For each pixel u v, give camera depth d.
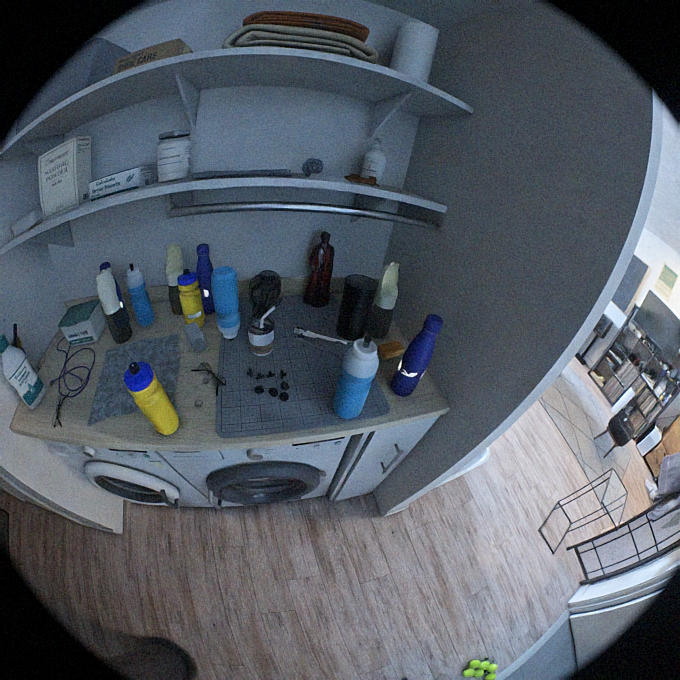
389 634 0.612
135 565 0.579
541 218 0.349
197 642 0.376
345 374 0.501
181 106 0.386
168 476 0.653
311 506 1.163
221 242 0.778
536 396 0.474
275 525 1.039
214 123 0.478
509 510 1.203
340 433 0.578
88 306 0.550
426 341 0.559
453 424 0.676
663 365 1.383
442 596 0.785
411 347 0.591
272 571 0.837
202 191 0.627
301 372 0.689
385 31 0.327
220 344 0.709
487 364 0.551
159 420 0.411
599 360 2.519
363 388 0.522
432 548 1.028
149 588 0.516
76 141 0.195
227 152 0.567
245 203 0.488
